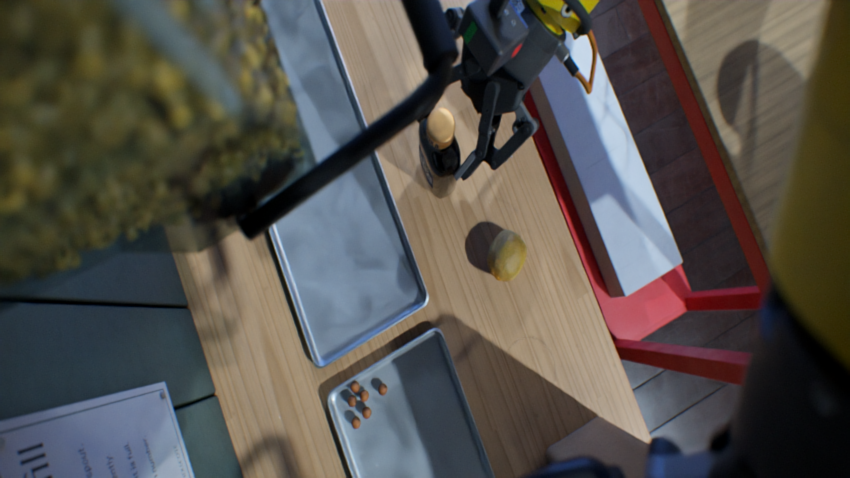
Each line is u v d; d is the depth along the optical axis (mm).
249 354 558
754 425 120
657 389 1440
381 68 591
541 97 1301
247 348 558
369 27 596
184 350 513
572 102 1262
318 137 579
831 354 95
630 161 1247
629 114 1519
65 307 365
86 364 366
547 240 571
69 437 322
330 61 588
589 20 341
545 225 573
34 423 300
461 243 571
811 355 96
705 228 1486
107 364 388
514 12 342
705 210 1491
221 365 557
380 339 560
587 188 1240
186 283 565
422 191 576
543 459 548
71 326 364
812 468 101
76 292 383
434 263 568
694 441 1426
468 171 482
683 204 1493
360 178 575
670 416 1433
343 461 547
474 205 575
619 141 1252
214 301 563
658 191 1496
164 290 517
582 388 555
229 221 219
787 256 96
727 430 147
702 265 1475
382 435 547
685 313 1461
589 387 556
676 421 1431
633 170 1245
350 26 596
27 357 316
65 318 361
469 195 576
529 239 571
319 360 553
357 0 599
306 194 211
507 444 549
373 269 564
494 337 561
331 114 582
